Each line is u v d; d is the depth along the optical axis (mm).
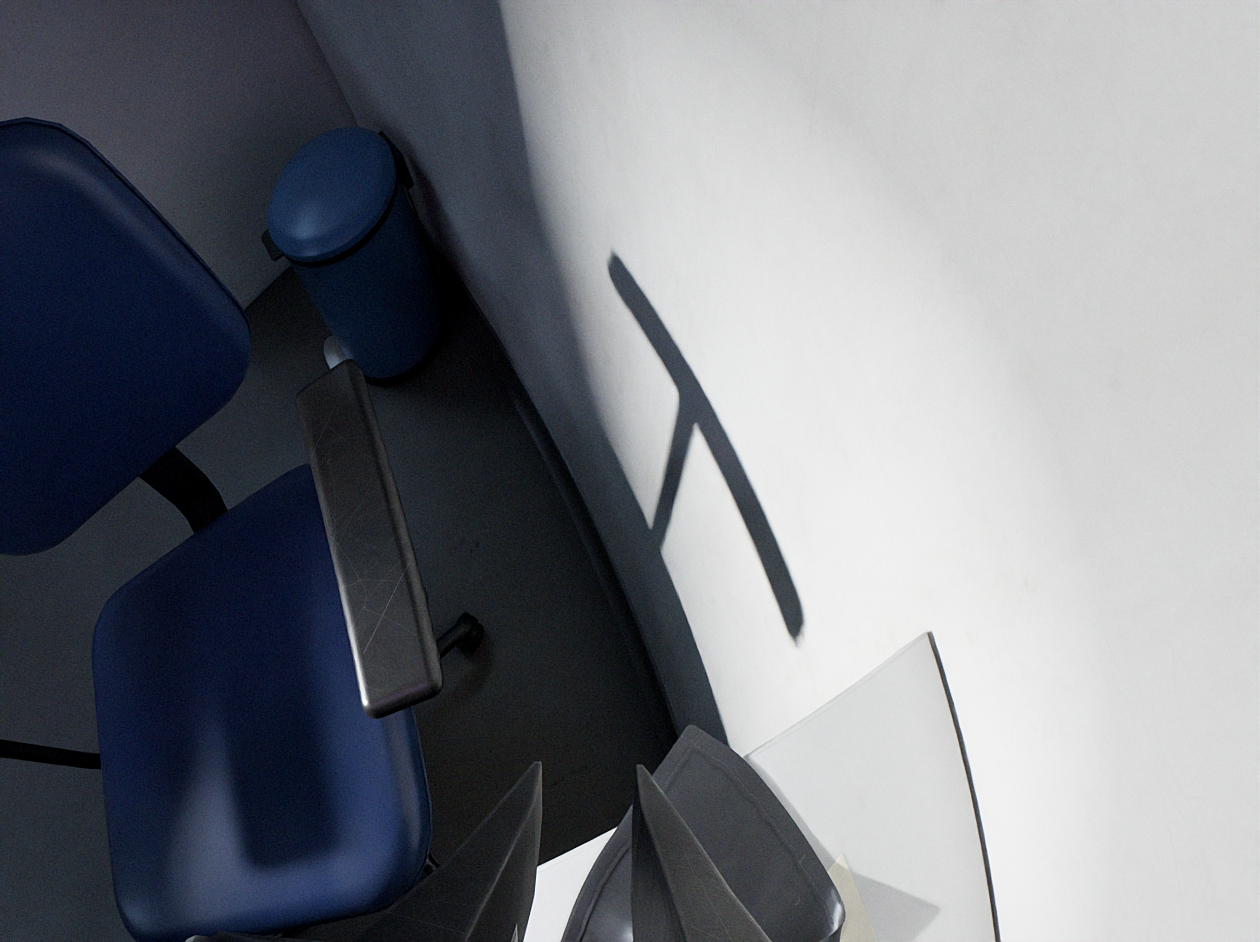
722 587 365
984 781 80
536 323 593
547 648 837
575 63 203
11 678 1839
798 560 225
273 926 653
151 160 919
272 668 654
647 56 139
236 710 684
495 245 585
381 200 685
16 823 1773
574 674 806
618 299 342
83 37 684
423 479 989
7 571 1904
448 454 956
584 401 555
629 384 403
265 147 936
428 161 642
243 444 1274
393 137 732
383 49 503
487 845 83
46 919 1651
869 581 152
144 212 368
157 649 777
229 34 724
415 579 363
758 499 254
